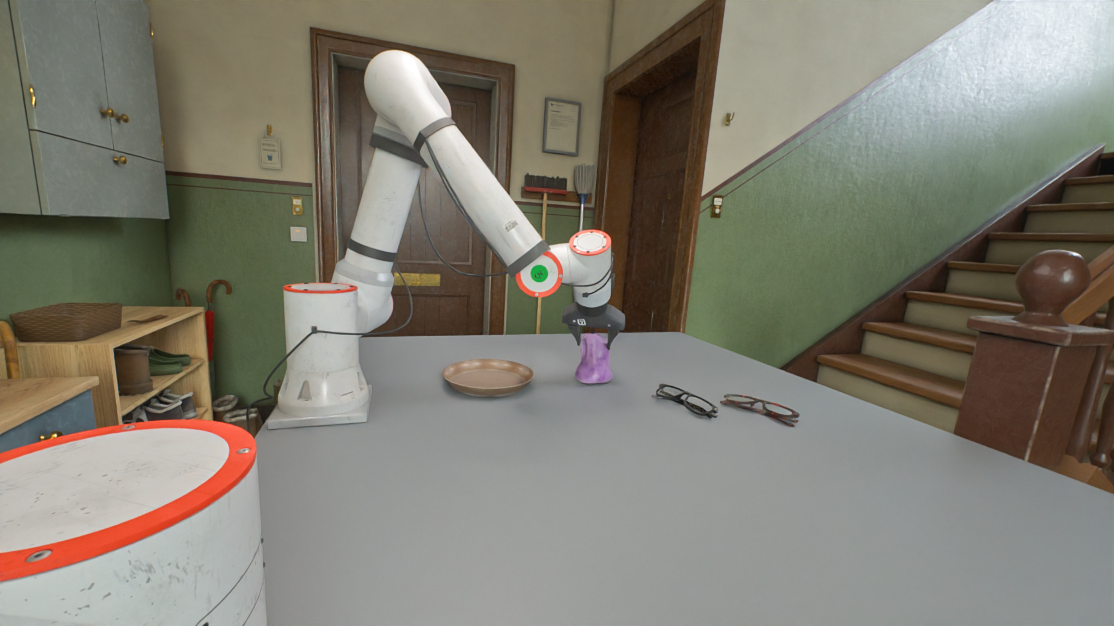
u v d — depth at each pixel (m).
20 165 1.270
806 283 2.242
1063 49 2.464
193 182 2.332
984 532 0.564
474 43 2.607
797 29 1.946
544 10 2.688
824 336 2.350
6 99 1.236
